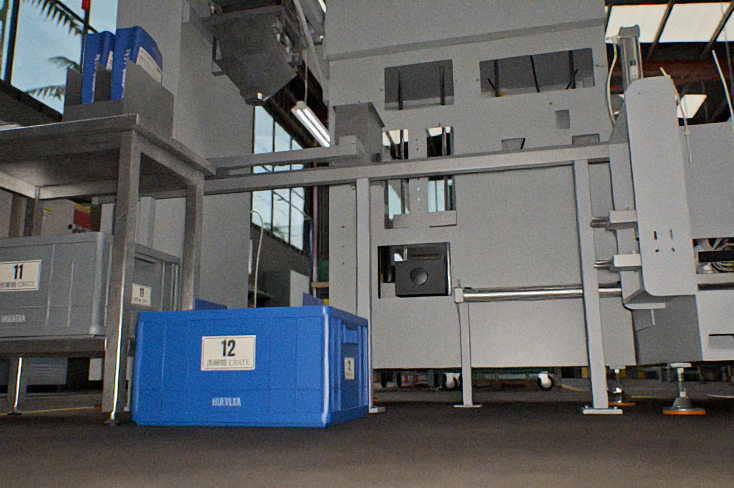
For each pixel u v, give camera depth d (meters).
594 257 1.831
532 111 2.455
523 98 2.473
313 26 2.659
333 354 1.392
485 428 1.282
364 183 2.049
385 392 4.021
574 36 2.472
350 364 1.540
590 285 1.818
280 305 10.072
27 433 1.261
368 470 0.730
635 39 1.734
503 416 1.641
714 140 1.806
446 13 2.558
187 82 2.508
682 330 1.581
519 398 2.838
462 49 2.576
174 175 1.798
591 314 1.802
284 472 0.721
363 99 2.640
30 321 1.543
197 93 2.584
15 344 1.540
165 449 0.961
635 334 2.223
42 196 2.025
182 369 1.436
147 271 1.905
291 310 1.392
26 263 1.578
